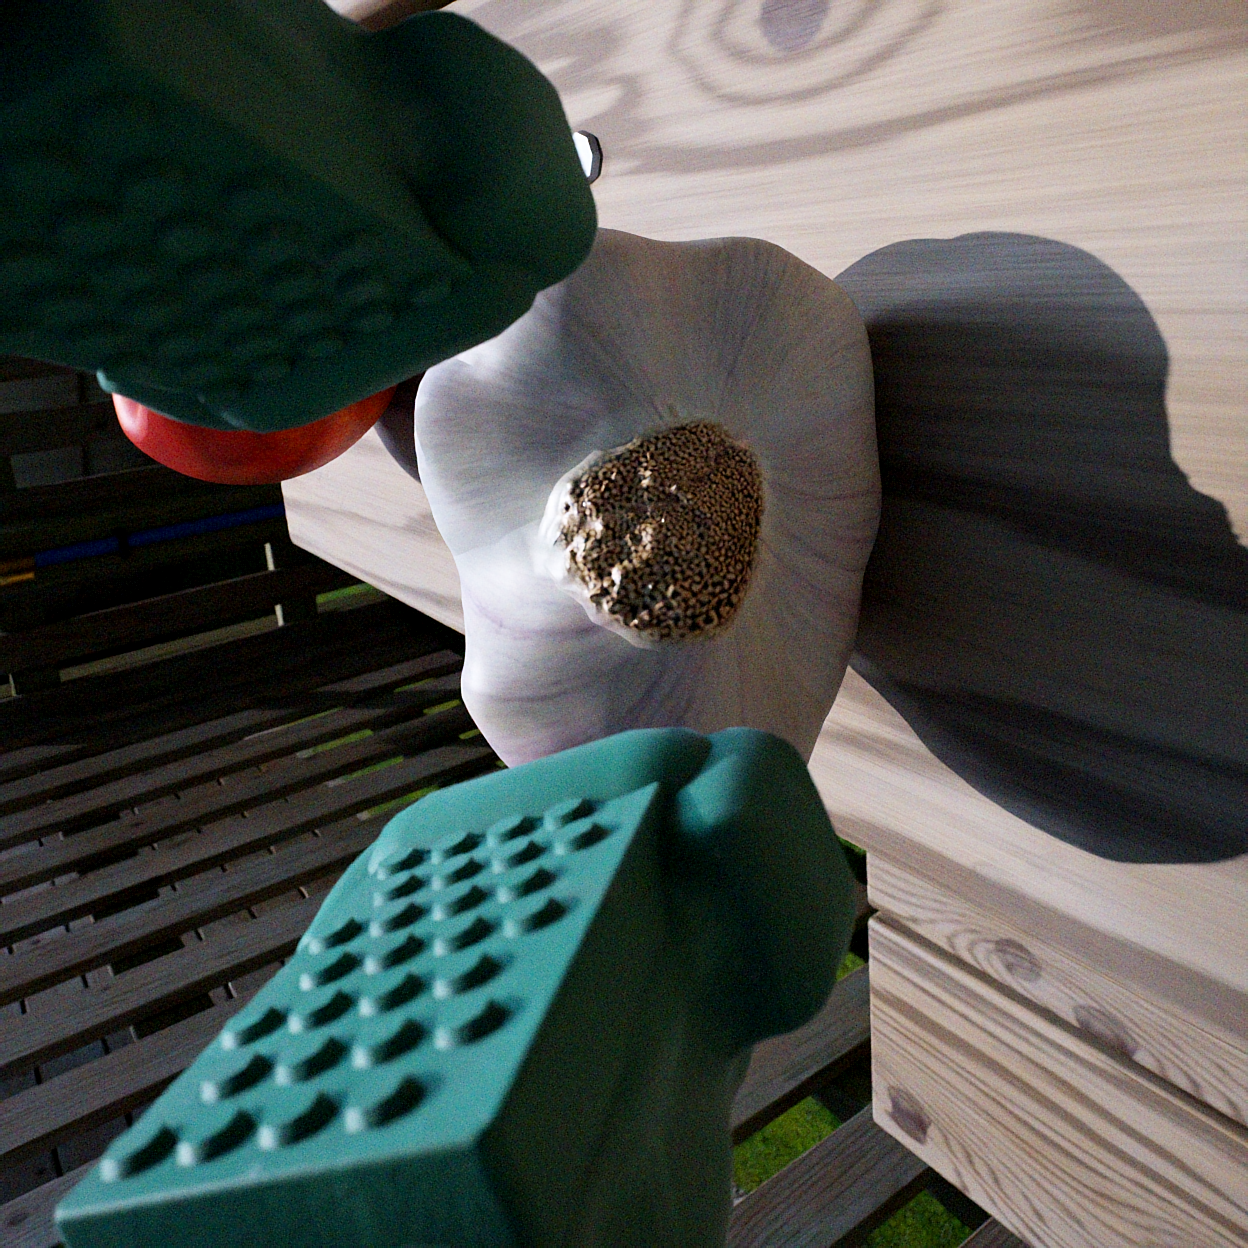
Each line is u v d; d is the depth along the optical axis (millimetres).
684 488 107
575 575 110
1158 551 105
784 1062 912
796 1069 903
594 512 109
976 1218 794
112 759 1625
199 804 1459
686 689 110
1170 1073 438
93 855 1358
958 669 130
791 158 135
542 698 112
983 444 120
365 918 62
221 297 59
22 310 54
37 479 3696
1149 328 101
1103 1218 484
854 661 145
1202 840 108
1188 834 109
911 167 120
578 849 59
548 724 113
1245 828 104
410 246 60
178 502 1810
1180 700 107
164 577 4589
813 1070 900
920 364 125
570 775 68
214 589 1982
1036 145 107
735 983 59
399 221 58
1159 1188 455
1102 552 110
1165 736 109
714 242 120
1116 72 99
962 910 516
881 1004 581
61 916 1232
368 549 296
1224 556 100
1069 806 121
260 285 59
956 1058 541
